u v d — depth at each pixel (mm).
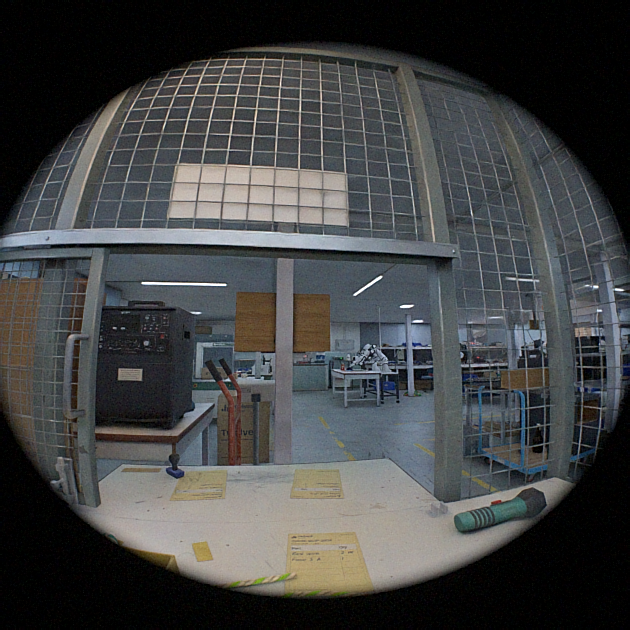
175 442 1100
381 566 313
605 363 2812
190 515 439
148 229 455
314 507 484
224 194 544
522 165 652
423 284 3832
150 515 424
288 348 1650
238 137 1139
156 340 1240
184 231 464
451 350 532
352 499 513
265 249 515
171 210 525
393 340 8746
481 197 1595
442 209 581
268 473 639
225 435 2457
